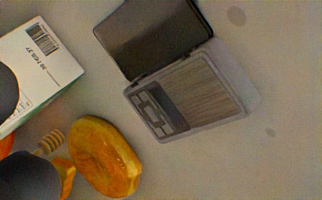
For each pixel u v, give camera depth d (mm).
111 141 494
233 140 407
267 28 324
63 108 558
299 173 380
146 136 484
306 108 341
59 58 478
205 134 425
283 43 323
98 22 433
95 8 425
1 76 132
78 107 536
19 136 681
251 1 321
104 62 460
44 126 615
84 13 438
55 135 589
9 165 139
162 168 498
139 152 508
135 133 493
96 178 536
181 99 390
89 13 434
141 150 504
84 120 510
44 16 480
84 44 464
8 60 454
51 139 587
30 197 135
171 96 395
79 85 510
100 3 417
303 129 353
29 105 450
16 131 678
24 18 505
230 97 355
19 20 513
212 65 349
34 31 475
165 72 385
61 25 471
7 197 133
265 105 363
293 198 400
